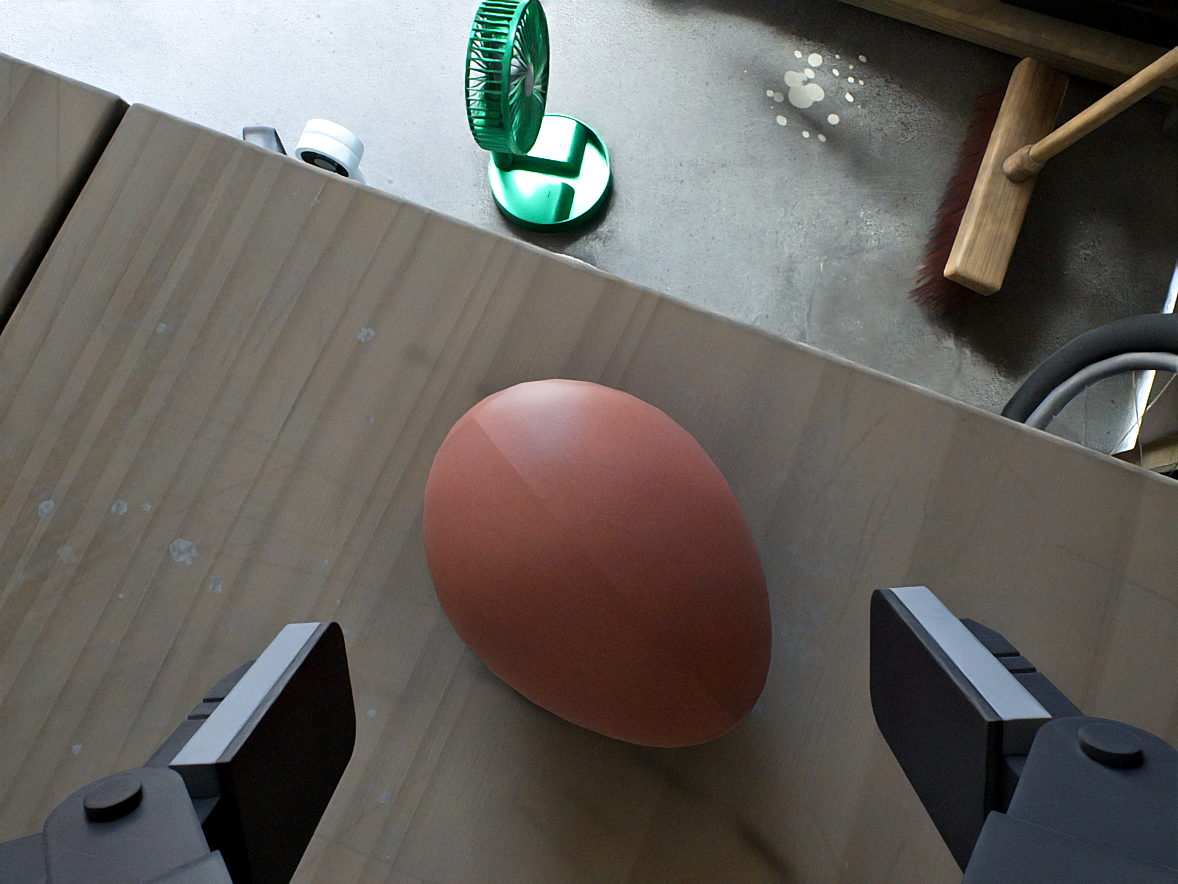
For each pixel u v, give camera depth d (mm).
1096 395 1046
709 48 1172
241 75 1198
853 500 190
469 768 182
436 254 208
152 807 78
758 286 1096
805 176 1125
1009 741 84
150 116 219
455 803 181
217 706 105
